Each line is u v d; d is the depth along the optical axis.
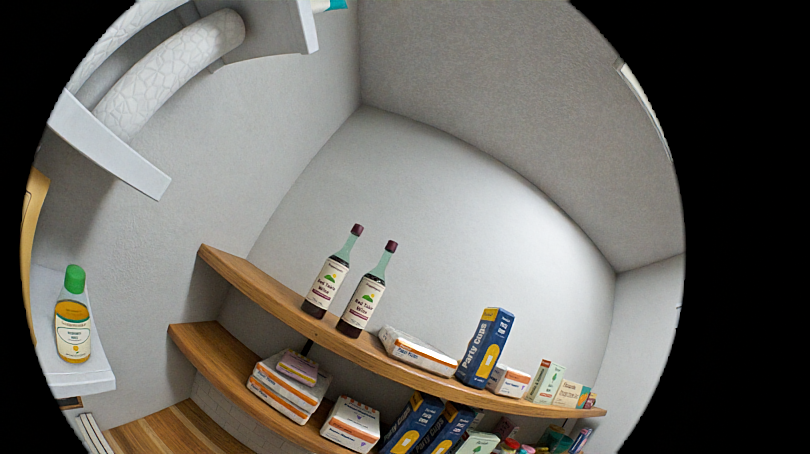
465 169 0.829
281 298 0.491
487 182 0.806
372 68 0.708
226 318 0.711
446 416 0.390
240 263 0.609
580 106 0.235
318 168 0.866
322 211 0.805
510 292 0.667
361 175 0.841
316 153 0.891
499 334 0.424
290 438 0.344
